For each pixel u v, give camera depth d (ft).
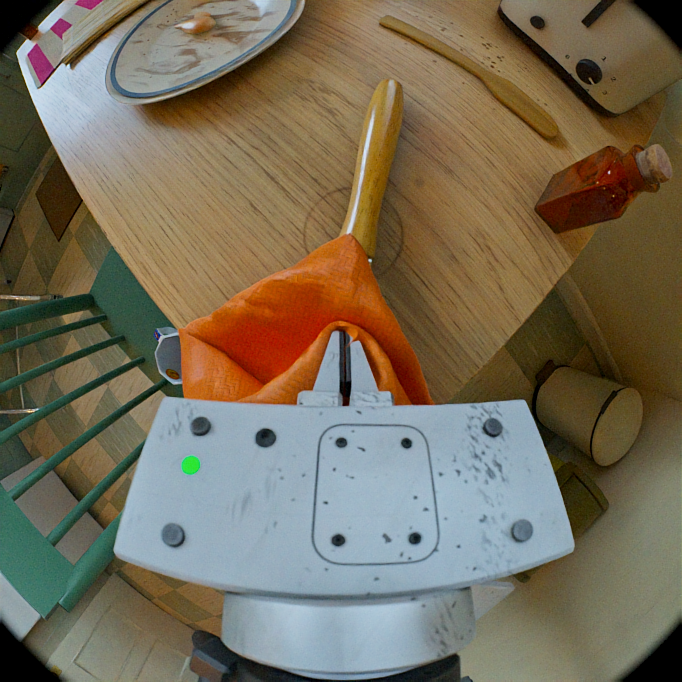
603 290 2.241
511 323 0.586
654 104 0.463
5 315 0.832
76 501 3.246
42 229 2.863
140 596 3.660
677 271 1.195
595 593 1.227
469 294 0.580
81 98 0.500
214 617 3.738
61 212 2.807
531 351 3.046
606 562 1.393
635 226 1.391
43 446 3.322
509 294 0.579
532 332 3.019
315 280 0.435
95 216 0.558
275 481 0.218
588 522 1.602
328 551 0.177
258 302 0.470
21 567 0.309
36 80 0.449
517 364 3.065
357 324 0.454
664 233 1.148
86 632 1.947
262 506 0.201
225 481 0.213
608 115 0.474
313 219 0.564
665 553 0.905
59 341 3.075
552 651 1.029
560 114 0.513
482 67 0.490
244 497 0.205
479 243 0.566
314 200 0.559
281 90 0.524
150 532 0.170
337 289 0.434
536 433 0.248
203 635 0.196
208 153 0.544
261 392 0.415
